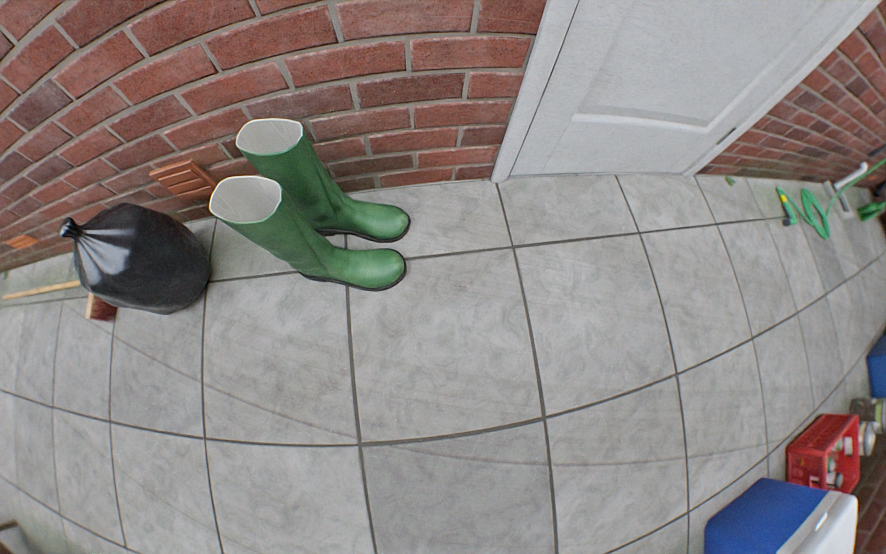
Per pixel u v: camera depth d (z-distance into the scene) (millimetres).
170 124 432
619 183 827
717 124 572
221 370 631
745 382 584
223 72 372
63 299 681
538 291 705
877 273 687
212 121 459
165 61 311
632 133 639
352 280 661
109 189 533
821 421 455
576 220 775
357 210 690
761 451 494
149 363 625
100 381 590
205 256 674
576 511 510
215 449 557
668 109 546
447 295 703
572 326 673
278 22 319
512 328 675
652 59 414
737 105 488
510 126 594
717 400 576
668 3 295
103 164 449
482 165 752
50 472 439
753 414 544
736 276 711
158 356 634
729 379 594
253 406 604
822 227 797
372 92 485
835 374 534
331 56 397
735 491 463
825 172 788
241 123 487
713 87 453
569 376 631
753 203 823
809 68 291
